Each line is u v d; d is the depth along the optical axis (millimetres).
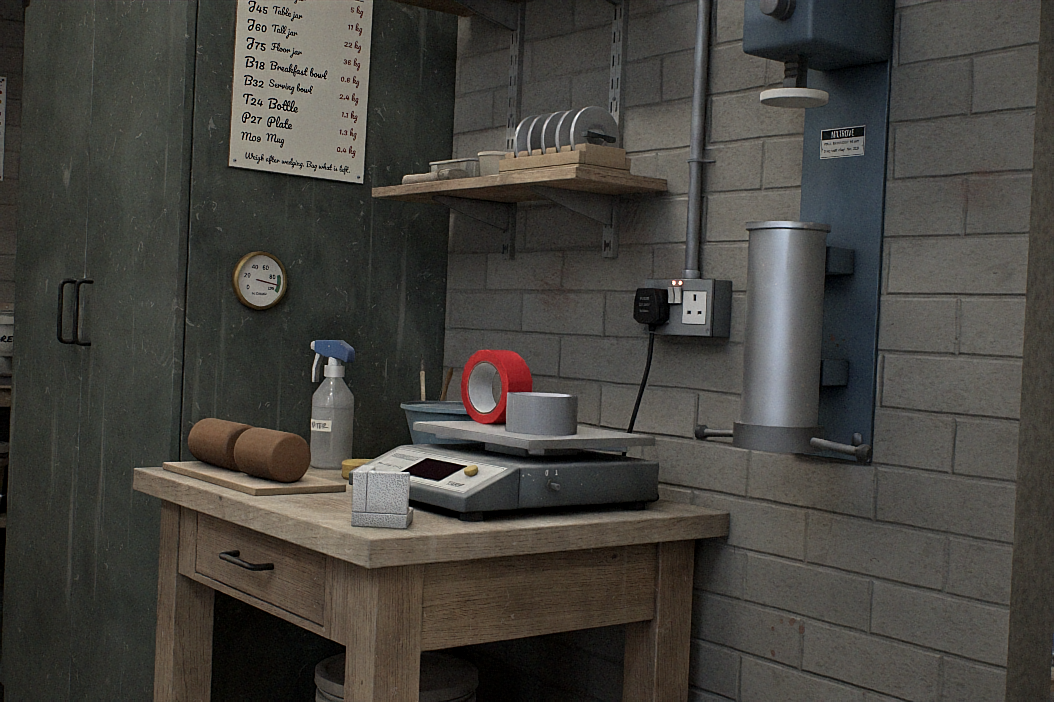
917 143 1694
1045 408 1604
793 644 1837
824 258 1699
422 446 1984
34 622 2752
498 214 2352
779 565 1861
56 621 2643
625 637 1958
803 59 1708
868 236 1742
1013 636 1582
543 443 1792
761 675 1883
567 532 1746
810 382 1685
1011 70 1590
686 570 1936
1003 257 1592
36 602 2745
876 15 1695
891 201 1724
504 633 1743
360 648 1636
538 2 2333
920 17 1695
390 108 2446
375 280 2441
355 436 2429
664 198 2065
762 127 1906
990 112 1611
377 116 2429
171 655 2098
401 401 2488
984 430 1607
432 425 1964
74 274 2607
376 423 2456
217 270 2248
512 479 1755
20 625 2826
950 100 1657
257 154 2280
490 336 2424
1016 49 1585
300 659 2379
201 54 2214
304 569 1764
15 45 3782
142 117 2342
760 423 1686
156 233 2278
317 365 2295
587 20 2225
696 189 1981
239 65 2253
